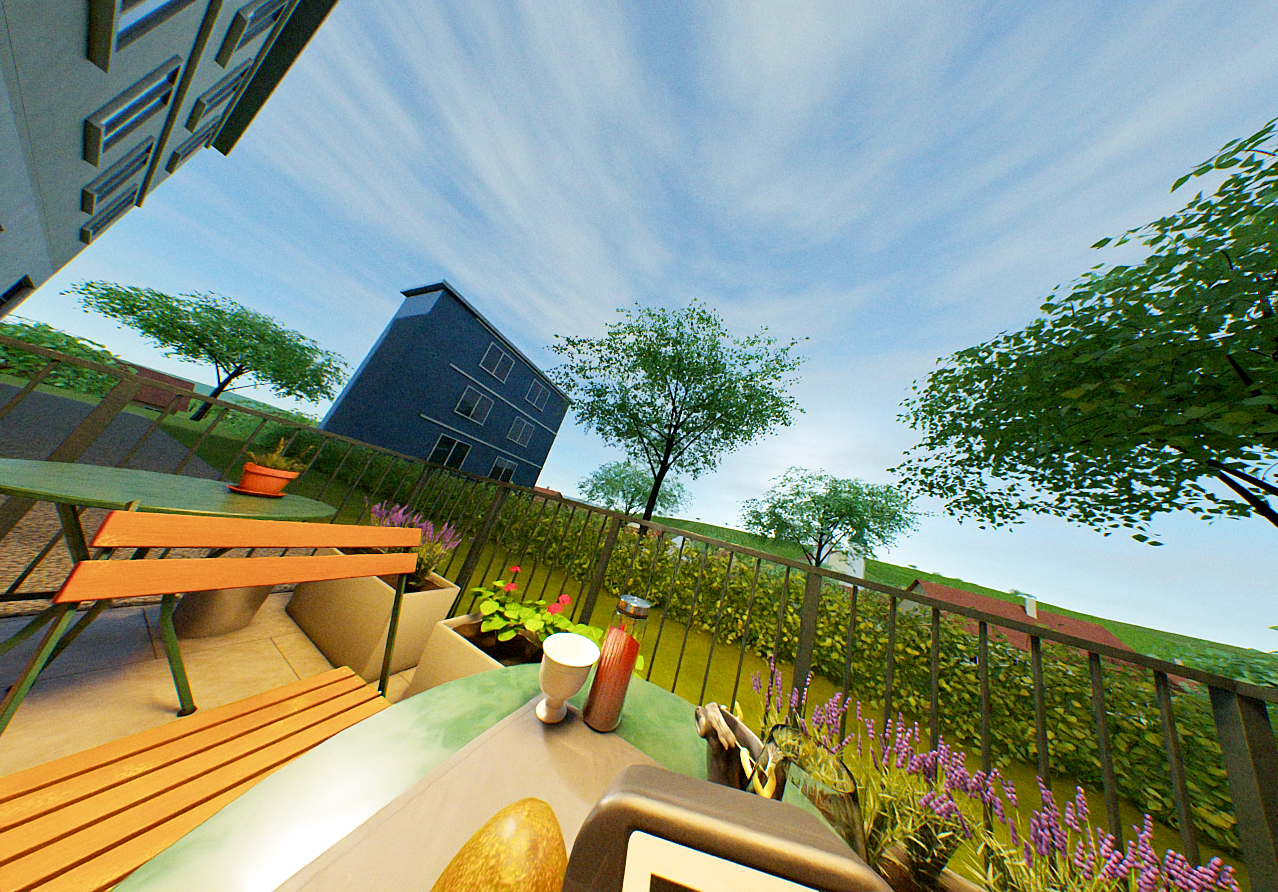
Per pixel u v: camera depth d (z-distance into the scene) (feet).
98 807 1.029
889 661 2.630
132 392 3.250
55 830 0.952
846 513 47.913
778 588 10.189
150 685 2.719
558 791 0.817
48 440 9.803
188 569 1.307
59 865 0.889
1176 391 8.687
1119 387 8.872
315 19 17.074
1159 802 5.860
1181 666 2.048
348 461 23.642
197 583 1.321
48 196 12.679
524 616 3.168
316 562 1.737
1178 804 1.902
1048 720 6.387
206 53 13.506
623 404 28.379
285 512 2.712
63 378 66.495
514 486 5.150
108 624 3.255
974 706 7.365
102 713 2.387
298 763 0.708
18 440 8.889
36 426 11.254
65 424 13.117
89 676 2.646
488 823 0.524
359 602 3.780
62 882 0.861
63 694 2.444
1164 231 11.103
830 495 48.228
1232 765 1.896
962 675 7.209
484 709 1.039
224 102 21.161
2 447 7.888
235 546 1.455
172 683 2.796
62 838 0.953
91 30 7.698
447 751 0.845
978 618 2.493
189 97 15.857
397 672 3.738
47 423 12.301
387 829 0.630
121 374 3.173
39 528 4.668
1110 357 8.371
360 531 1.993
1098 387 9.903
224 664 3.163
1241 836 1.816
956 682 7.766
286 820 0.600
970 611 2.526
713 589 10.397
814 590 2.994
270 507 2.736
